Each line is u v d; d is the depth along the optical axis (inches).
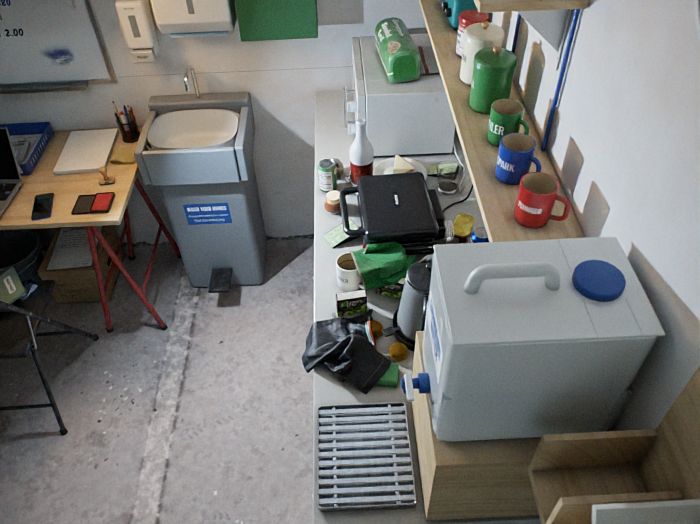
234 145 95.08
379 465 54.82
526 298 38.46
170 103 100.65
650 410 40.01
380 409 58.18
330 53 98.33
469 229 72.28
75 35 94.02
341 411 58.14
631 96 40.69
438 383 41.81
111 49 96.44
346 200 81.75
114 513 88.06
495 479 45.76
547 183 49.72
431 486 46.55
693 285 34.40
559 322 37.02
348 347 60.80
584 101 48.55
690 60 33.63
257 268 115.41
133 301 117.29
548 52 56.25
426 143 86.52
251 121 103.14
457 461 43.87
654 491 38.80
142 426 98.03
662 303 37.91
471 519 51.31
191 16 87.93
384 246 71.07
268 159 113.17
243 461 93.28
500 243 42.08
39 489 90.92
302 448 94.54
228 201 102.98
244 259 113.32
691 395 34.12
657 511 31.21
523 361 37.47
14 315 92.29
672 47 35.38
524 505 49.67
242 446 95.06
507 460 43.80
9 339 89.00
